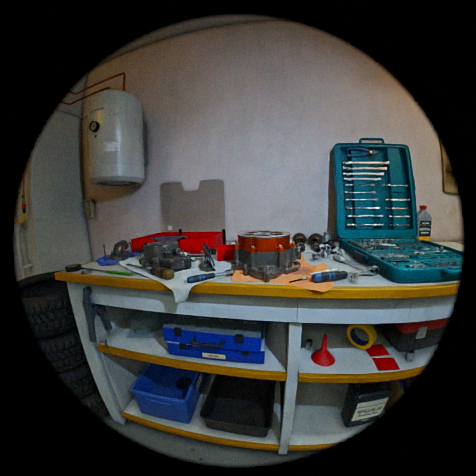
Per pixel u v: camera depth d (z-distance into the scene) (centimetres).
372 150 102.5
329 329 87.8
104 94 95.8
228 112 119.5
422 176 104.9
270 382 108.7
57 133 118.3
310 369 65.2
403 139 103.7
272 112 115.1
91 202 144.3
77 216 143.0
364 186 103.2
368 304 54.4
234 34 109.5
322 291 50.4
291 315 59.1
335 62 102.8
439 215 106.3
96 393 87.7
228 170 125.7
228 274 65.7
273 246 64.5
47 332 69.5
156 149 131.7
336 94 106.6
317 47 102.7
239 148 122.2
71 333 80.3
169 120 126.8
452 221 104.6
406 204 101.0
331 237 121.3
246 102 116.6
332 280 55.8
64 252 131.9
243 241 68.0
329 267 69.7
